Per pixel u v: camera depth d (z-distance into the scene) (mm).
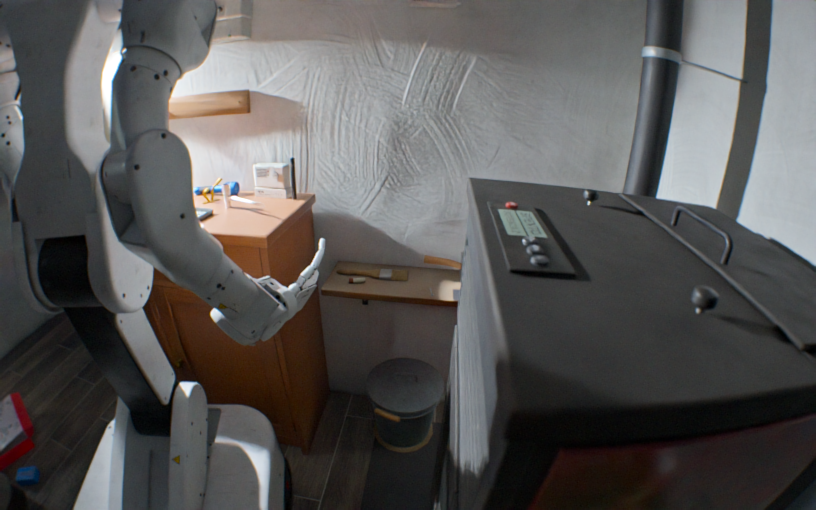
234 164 1104
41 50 326
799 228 455
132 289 498
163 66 357
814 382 162
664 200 559
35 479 756
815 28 342
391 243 1169
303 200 1042
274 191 1049
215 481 683
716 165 716
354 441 1248
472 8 860
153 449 767
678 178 894
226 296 505
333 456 1180
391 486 1081
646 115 633
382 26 905
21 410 926
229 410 887
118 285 455
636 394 180
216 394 1085
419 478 1114
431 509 831
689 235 402
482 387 340
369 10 887
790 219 479
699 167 788
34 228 401
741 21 544
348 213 1140
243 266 856
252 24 914
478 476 272
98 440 1028
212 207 973
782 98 472
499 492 222
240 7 829
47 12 309
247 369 1010
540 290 287
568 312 258
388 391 1155
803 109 419
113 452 573
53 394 1154
